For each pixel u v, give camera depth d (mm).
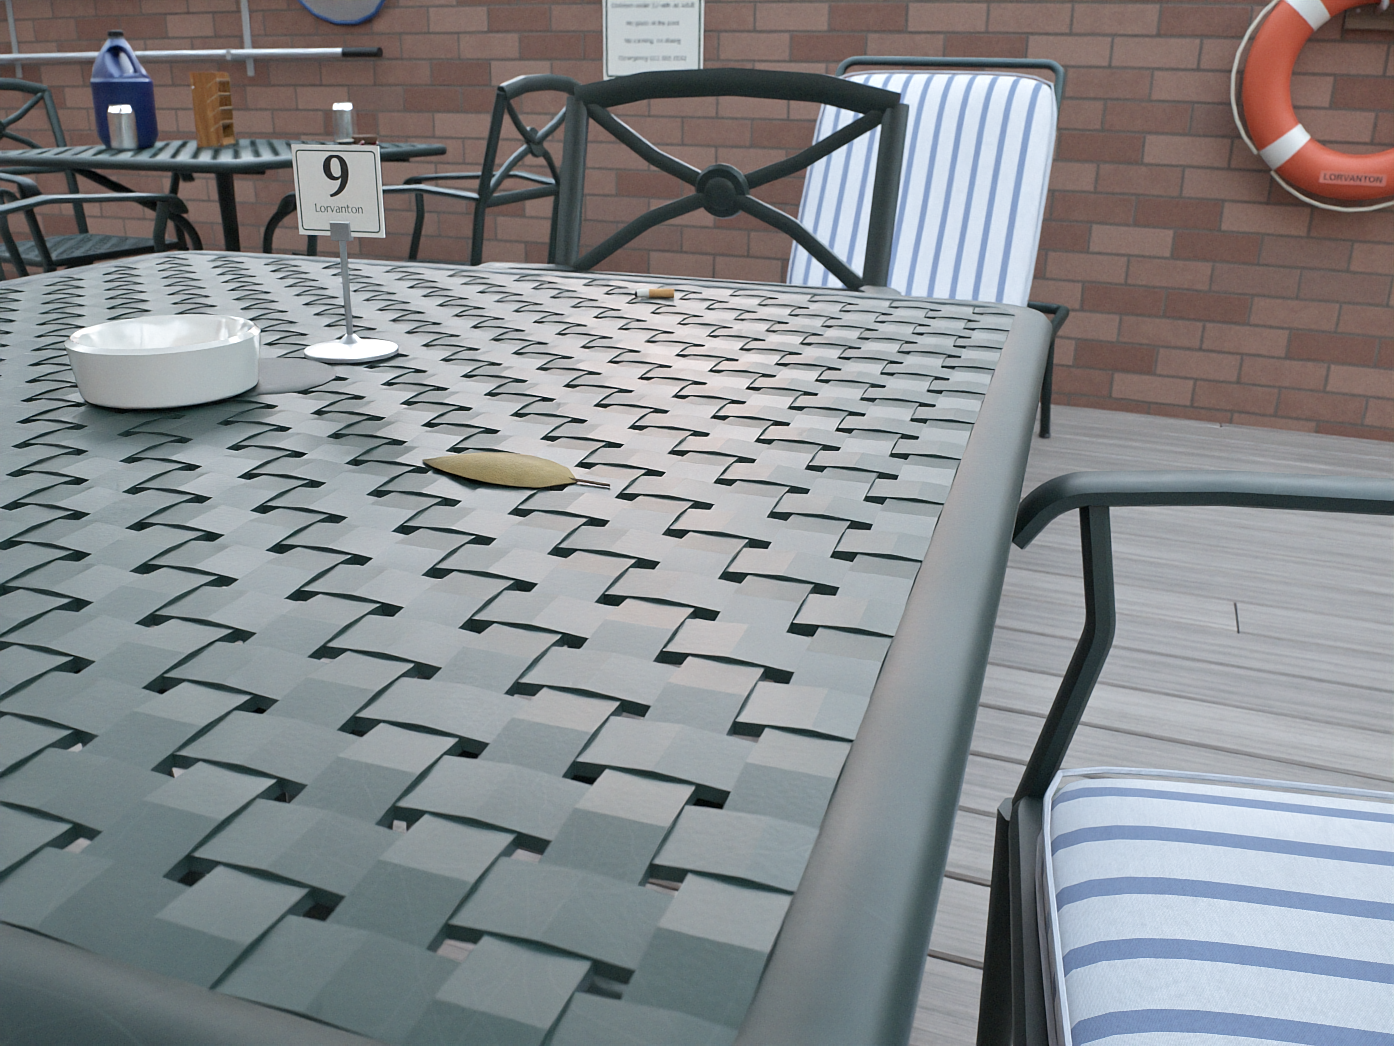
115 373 600
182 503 485
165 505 479
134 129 2959
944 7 3268
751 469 538
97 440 566
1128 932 615
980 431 600
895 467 546
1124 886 650
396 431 586
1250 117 2999
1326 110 3009
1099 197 3285
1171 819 708
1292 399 3271
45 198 2324
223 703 329
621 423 608
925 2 3282
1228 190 3158
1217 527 2541
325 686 338
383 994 224
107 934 238
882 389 686
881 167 1463
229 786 290
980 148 2708
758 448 571
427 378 690
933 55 3321
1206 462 2991
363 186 709
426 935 241
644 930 244
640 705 335
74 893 248
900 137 1455
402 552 436
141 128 3042
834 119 2854
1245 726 1734
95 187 4603
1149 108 3163
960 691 345
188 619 380
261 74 4151
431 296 960
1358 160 2938
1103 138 3231
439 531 460
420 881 256
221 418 606
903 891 255
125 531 453
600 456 554
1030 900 708
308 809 281
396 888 254
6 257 3259
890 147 1458
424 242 4133
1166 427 3299
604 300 953
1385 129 2973
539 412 624
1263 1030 544
